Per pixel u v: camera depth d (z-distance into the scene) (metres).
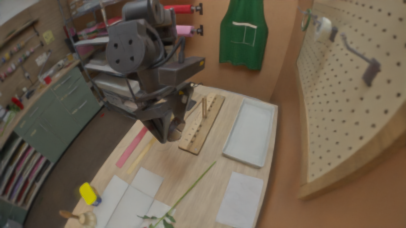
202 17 0.962
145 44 0.171
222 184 0.489
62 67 1.303
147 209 0.424
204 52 1.193
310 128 0.279
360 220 0.068
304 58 0.413
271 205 0.384
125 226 0.372
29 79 1.085
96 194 0.420
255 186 0.468
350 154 0.123
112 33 0.154
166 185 0.491
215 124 0.675
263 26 0.809
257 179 0.486
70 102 1.418
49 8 0.950
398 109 0.051
